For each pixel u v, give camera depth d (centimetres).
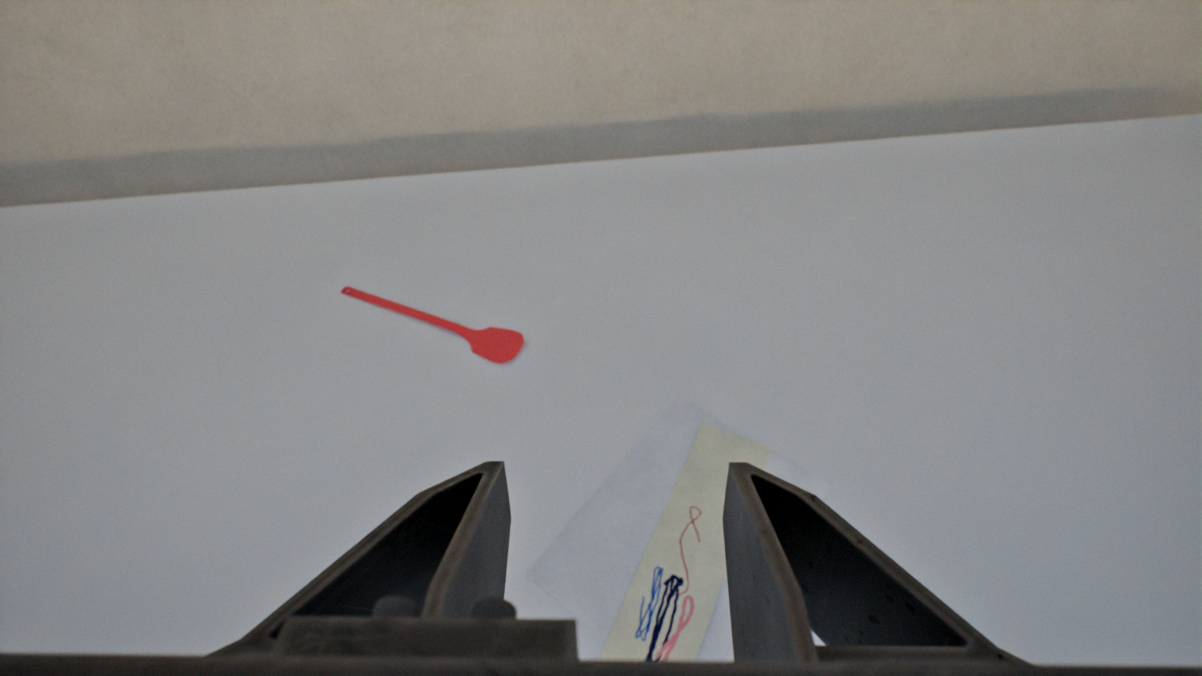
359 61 85.3
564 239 77.5
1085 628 50.3
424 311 70.4
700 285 72.8
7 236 77.7
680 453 59.6
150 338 68.0
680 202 81.7
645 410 62.6
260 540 54.5
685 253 76.0
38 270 74.2
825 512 10.1
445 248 76.5
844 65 93.4
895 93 97.6
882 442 60.4
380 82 87.6
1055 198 82.3
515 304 71.0
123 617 50.7
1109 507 56.4
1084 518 55.8
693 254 75.9
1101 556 53.8
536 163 99.3
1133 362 66.2
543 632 5.4
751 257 75.6
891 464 59.0
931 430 61.2
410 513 10.2
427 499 10.4
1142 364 66.0
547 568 53.0
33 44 79.4
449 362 66.1
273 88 86.6
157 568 53.1
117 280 73.2
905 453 59.7
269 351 67.0
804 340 67.9
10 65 80.8
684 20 86.2
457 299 71.5
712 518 55.7
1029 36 93.4
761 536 9.1
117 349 67.1
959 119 102.1
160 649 49.3
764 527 9.4
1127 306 70.9
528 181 84.3
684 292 72.2
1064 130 91.5
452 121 92.8
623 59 89.1
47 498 56.9
